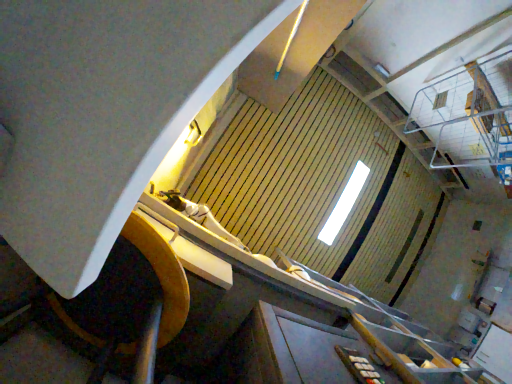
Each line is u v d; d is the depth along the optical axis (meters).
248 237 2.521
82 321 0.223
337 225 2.718
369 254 2.859
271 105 1.535
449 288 2.361
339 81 2.657
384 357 0.335
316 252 2.680
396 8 1.225
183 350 0.368
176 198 0.863
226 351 0.375
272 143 2.527
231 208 2.475
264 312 0.367
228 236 1.102
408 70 1.721
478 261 2.026
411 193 2.958
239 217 2.510
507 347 0.900
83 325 0.223
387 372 0.297
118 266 0.234
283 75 1.072
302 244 2.640
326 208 2.677
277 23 0.065
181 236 0.463
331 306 0.558
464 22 0.881
